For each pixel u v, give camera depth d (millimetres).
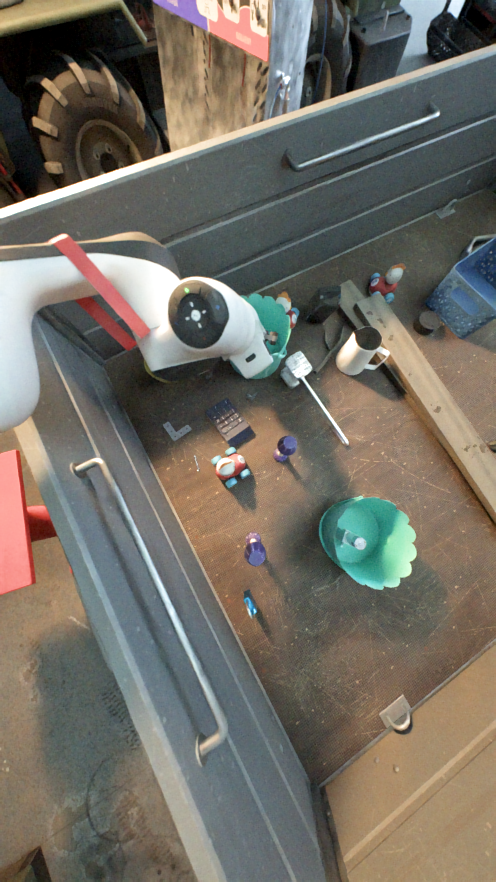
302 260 695
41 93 859
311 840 380
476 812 355
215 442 611
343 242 717
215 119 787
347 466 614
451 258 772
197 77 847
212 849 212
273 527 575
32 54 838
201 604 449
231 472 526
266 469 603
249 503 584
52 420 318
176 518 570
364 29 1154
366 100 432
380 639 537
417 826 372
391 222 749
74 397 408
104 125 982
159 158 371
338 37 1077
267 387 649
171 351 283
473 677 508
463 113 552
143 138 1043
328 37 1063
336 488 601
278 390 648
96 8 754
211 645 402
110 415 518
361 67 1214
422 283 746
